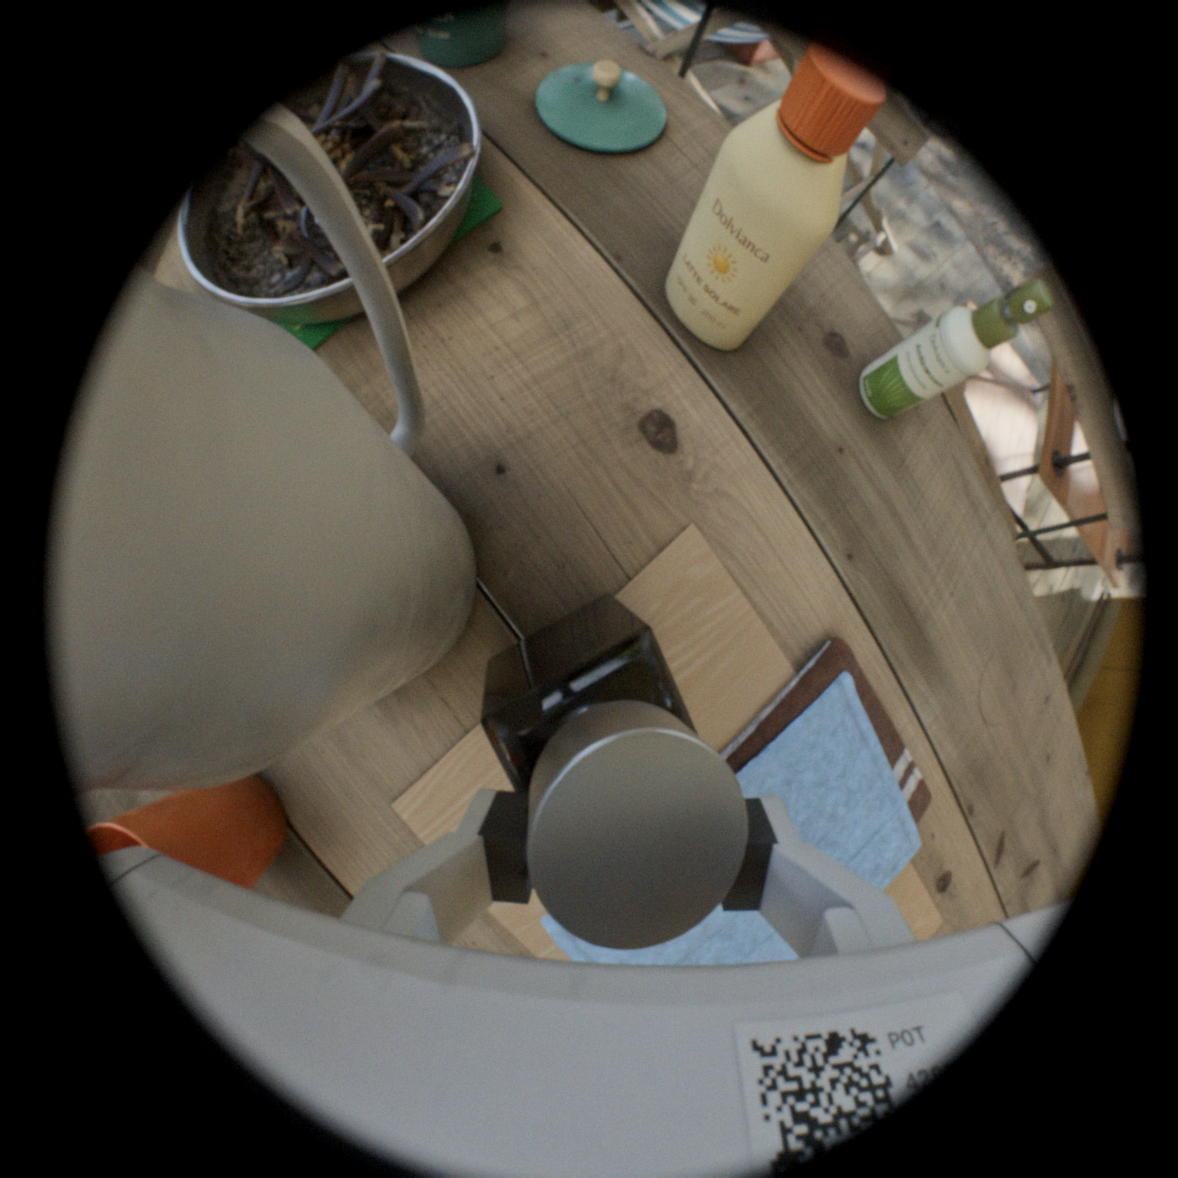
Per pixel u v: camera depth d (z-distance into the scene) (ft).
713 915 0.772
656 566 0.829
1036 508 4.058
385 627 0.335
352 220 0.248
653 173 0.847
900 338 0.935
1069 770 1.042
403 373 0.451
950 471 0.951
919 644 0.928
